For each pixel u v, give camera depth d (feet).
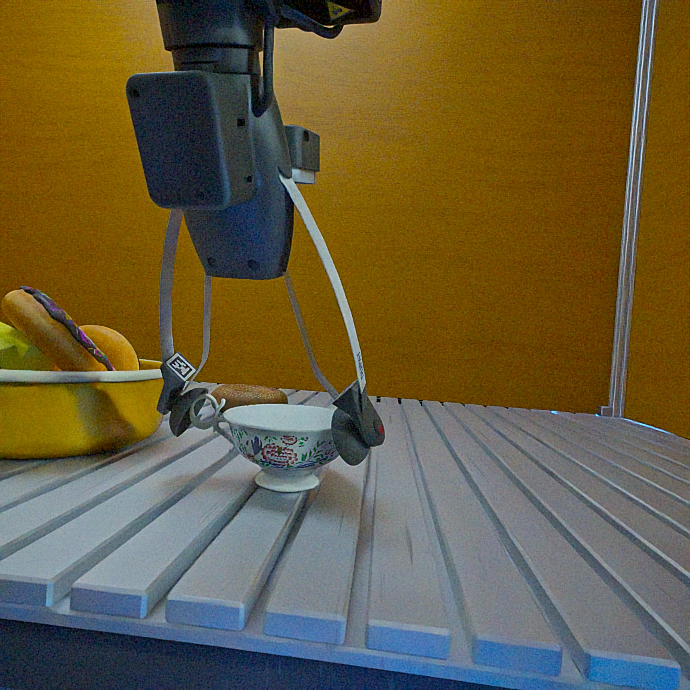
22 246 3.117
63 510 0.834
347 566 0.699
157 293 3.027
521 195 2.797
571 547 0.828
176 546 0.725
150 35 3.021
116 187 3.050
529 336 2.797
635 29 2.730
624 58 2.736
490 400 2.822
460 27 2.827
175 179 0.635
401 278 2.870
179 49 0.638
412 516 0.919
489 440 1.741
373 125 2.882
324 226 2.916
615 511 1.040
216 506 0.900
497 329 2.815
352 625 0.617
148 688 0.630
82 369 1.111
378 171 2.881
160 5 0.618
